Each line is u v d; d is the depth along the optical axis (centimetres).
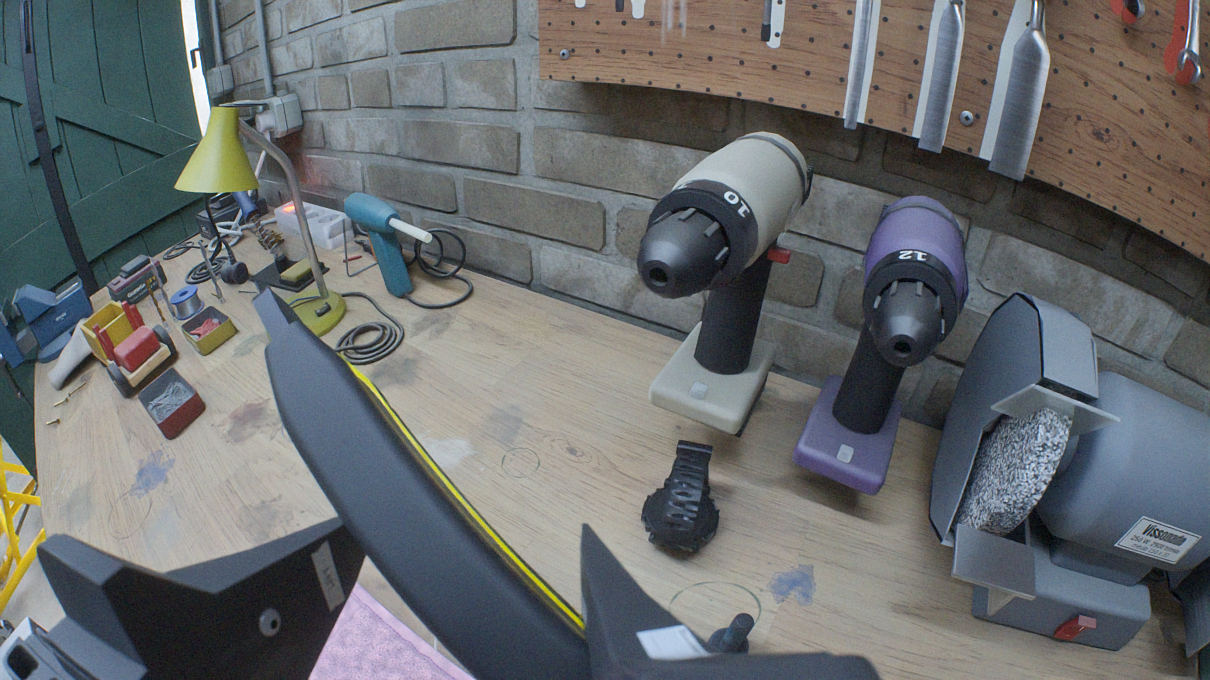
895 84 26.8
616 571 9.0
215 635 5.5
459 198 60.8
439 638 8.7
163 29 68.0
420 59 51.7
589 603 8.6
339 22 54.9
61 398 38.0
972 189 30.6
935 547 30.5
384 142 62.5
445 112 54.3
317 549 9.0
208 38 76.7
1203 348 21.6
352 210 54.6
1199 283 20.3
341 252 69.9
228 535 29.3
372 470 10.0
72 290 47.8
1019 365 21.1
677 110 40.4
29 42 33.0
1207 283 19.8
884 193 34.9
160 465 33.5
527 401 44.3
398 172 64.1
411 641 25.0
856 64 25.7
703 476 29.6
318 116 68.5
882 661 24.0
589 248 54.2
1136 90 16.5
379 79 56.4
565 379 46.9
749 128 38.0
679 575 30.5
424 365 48.1
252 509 31.8
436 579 9.2
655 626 7.0
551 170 50.9
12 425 50.7
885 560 30.3
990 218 31.0
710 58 32.6
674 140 42.5
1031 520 25.4
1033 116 20.9
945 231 22.6
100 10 49.0
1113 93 17.8
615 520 34.2
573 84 44.0
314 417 10.4
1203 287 20.3
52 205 56.0
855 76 26.2
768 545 32.2
